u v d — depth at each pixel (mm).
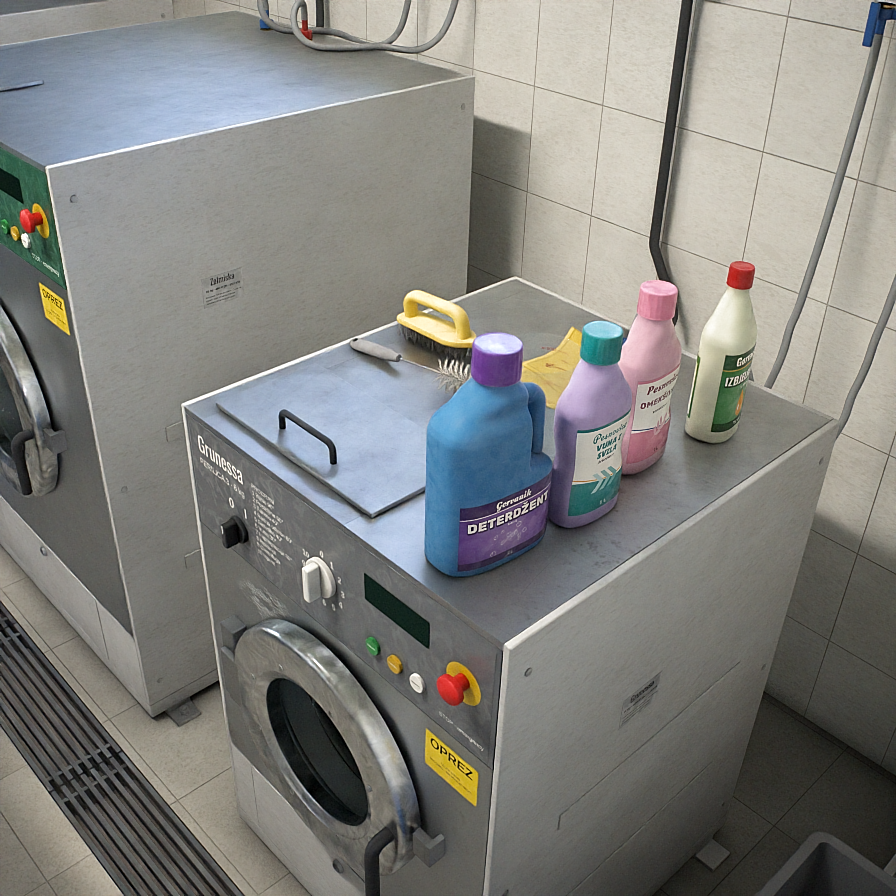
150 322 1878
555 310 1869
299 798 1689
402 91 2057
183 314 1921
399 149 2117
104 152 1688
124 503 2013
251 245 1962
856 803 2203
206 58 2253
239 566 1626
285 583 1521
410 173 2167
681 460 1472
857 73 1763
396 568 1266
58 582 2498
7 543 2757
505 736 1232
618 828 1668
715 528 1407
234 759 2001
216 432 1507
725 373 1439
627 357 1345
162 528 2109
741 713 1868
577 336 1704
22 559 2691
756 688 1866
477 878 1417
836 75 1792
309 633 1504
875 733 2267
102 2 2801
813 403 2080
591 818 1560
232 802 2167
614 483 1335
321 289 2134
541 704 1263
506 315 1846
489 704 1222
